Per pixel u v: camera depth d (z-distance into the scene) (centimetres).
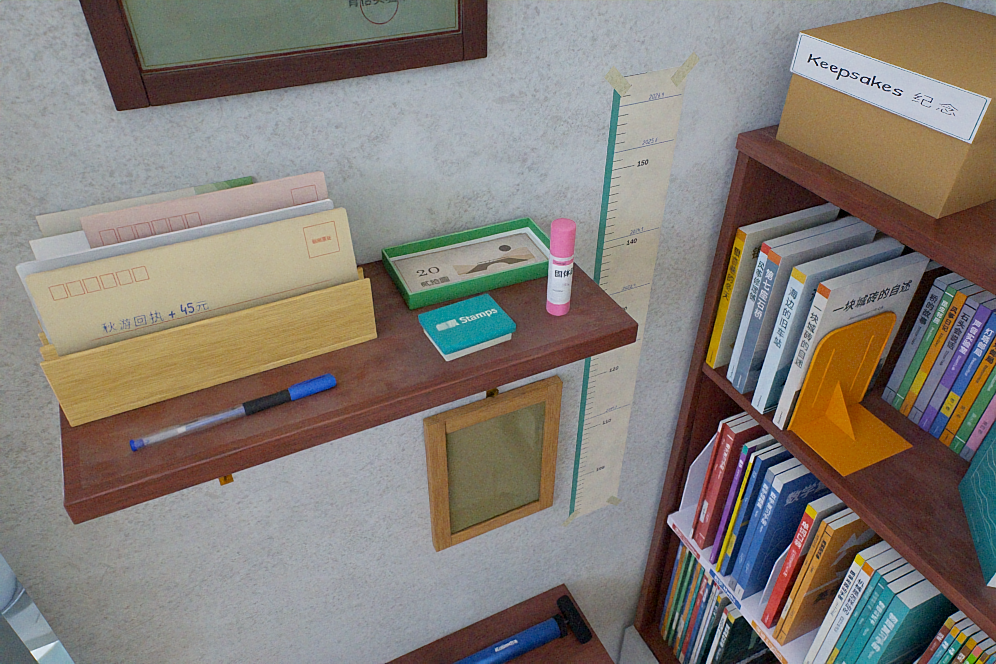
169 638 91.9
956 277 85.3
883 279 82.0
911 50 70.1
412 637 116.8
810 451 89.3
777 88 84.5
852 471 86.7
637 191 83.8
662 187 85.2
